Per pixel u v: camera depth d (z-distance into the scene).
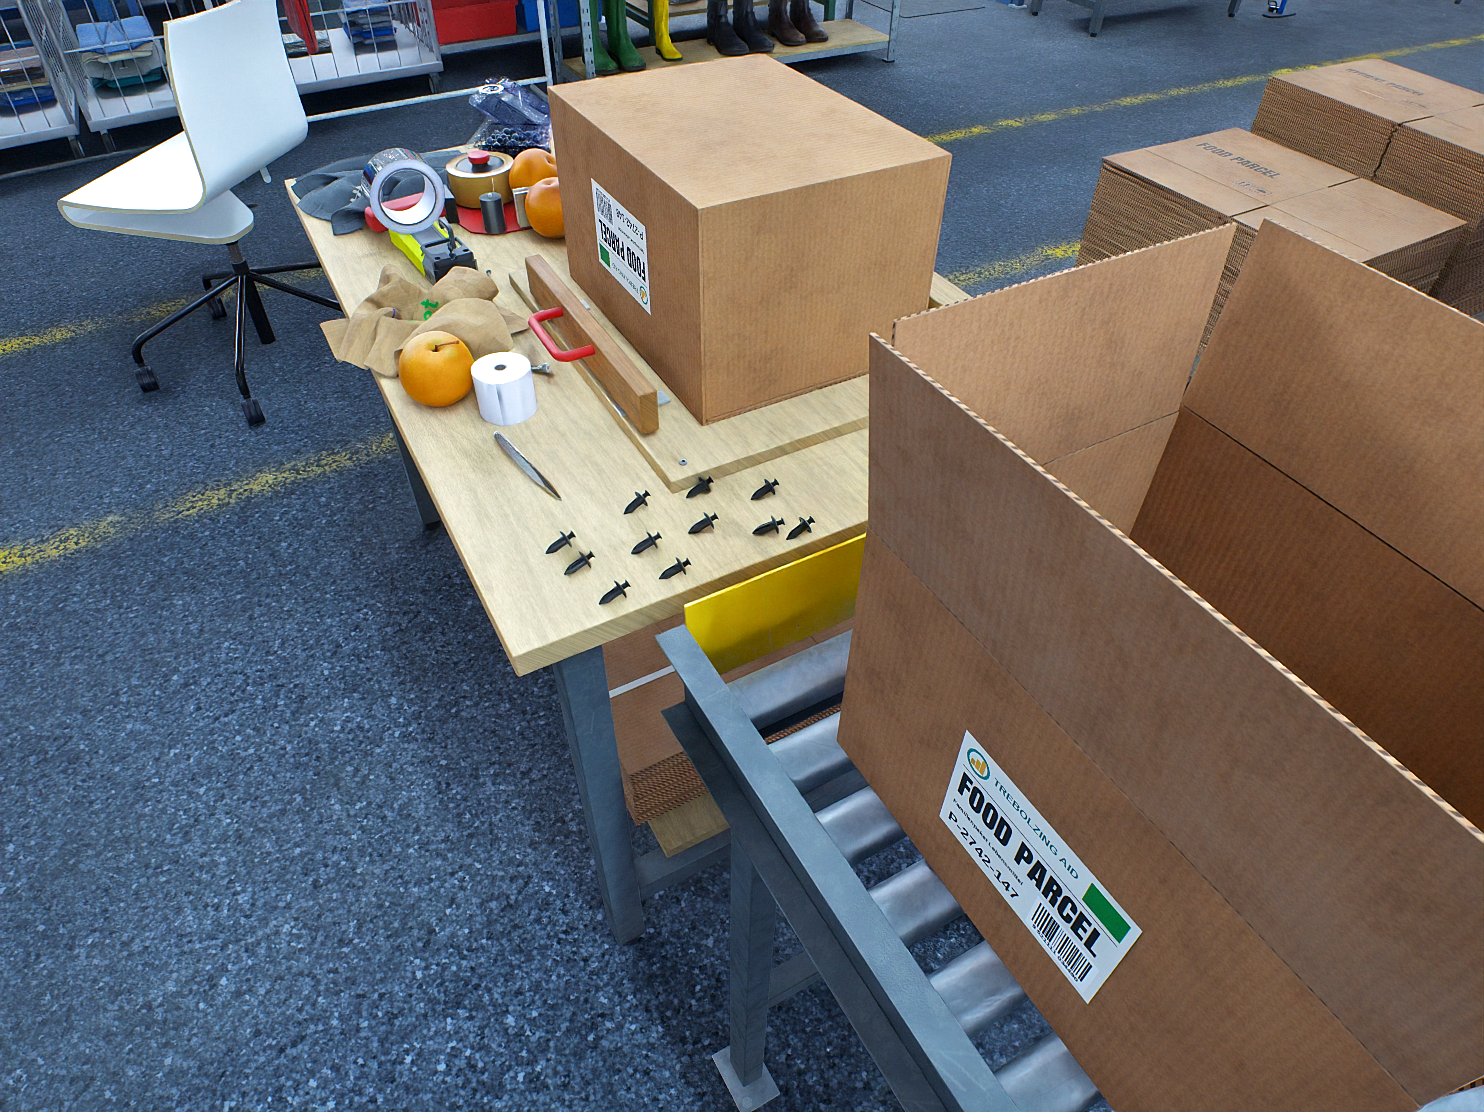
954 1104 0.631
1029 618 0.473
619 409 1.042
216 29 1.915
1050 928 0.568
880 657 0.651
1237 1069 0.453
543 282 1.149
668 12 4.106
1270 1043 0.425
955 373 0.558
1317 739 0.328
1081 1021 0.573
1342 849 0.340
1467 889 0.294
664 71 1.142
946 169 0.966
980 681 0.546
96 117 3.521
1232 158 2.431
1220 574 0.730
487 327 1.116
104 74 3.730
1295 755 0.342
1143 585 0.380
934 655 0.583
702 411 1.011
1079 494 0.713
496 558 0.899
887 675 0.651
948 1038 0.579
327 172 1.516
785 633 0.912
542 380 1.120
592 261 1.166
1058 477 0.681
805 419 1.038
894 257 1.008
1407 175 2.322
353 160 1.536
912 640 0.602
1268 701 0.343
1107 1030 0.549
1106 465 0.706
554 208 1.331
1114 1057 0.552
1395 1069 0.362
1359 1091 0.384
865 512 0.954
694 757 0.858
